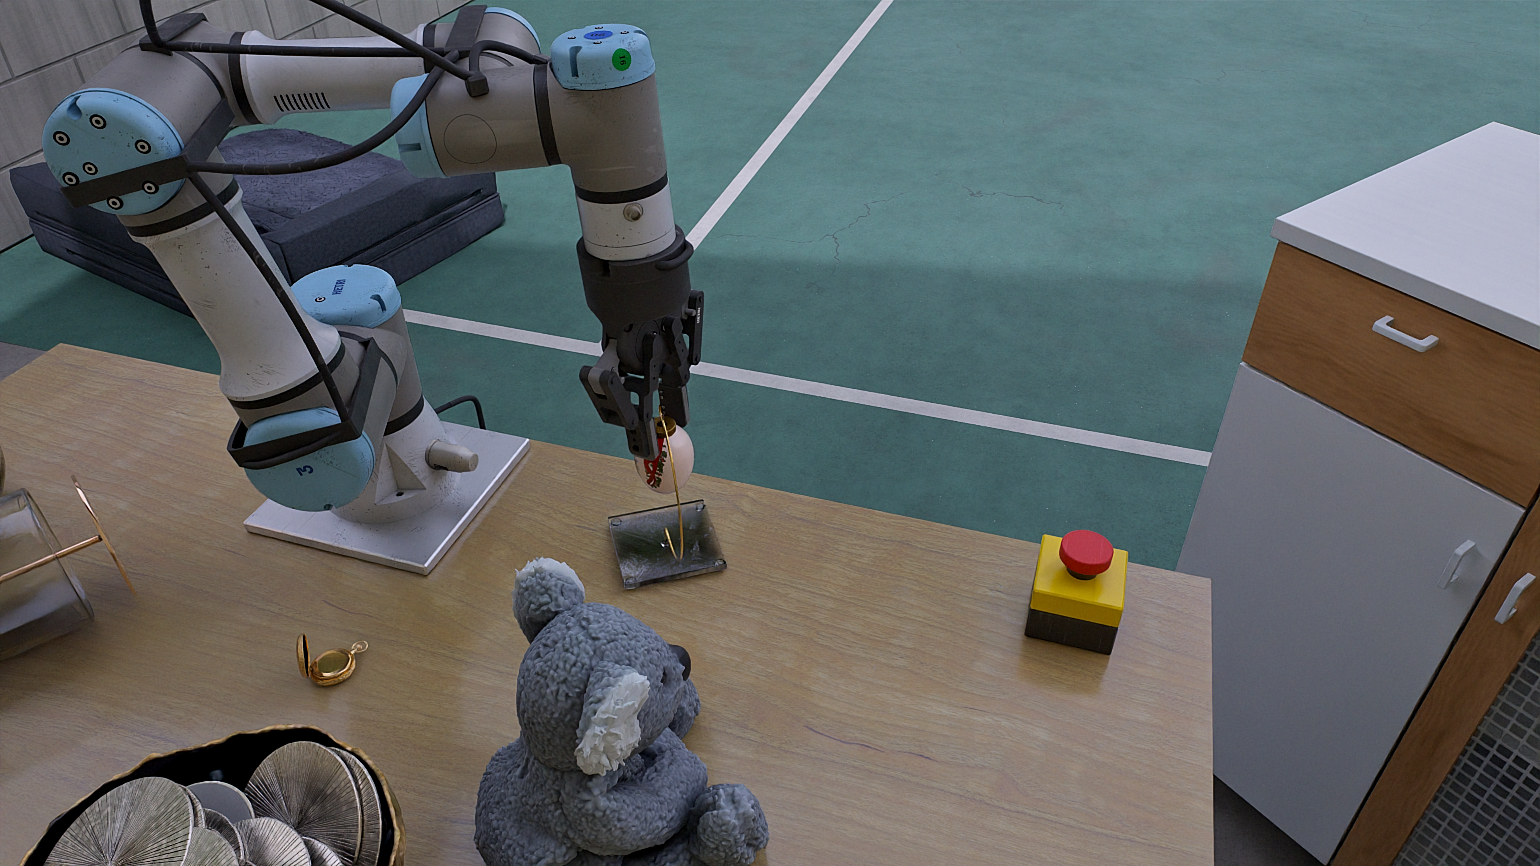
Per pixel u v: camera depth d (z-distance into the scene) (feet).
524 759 2.195
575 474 3.392
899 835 2.382
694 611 2.922
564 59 2.115
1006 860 2.333
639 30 2.181
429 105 2.139
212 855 1.871
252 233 2.385
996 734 2.595
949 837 2.378
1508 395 3.261
